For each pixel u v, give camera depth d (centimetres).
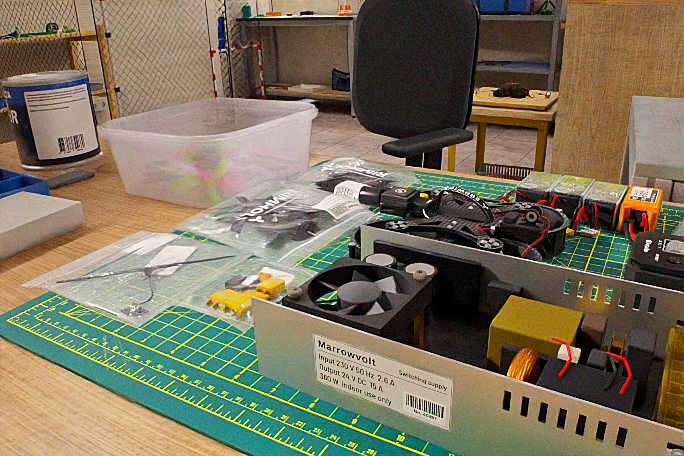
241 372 31.7
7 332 36.1
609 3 202.3
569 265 43.0
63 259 47.2
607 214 48.5
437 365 24.5
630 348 26.7
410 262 36.7
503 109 251.2
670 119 77.3
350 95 458.3
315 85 500.1
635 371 26.9
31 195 55.6
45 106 69.9
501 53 431.2
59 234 52.0
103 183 67.0
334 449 26.1
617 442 24.9
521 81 430.7
